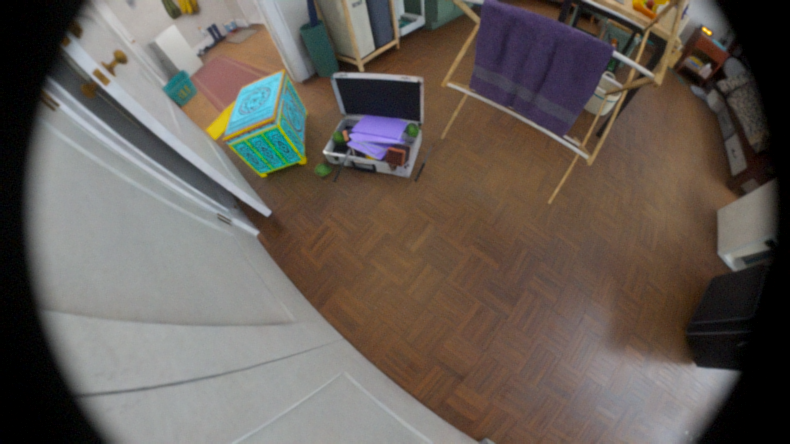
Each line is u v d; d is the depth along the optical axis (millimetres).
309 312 799
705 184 871
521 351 736
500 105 733
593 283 796
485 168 1093
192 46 2618
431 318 837
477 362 743
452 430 598
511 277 865
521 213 975
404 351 793
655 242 807
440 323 825
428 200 1051
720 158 927
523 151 1114
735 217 599
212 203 809
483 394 686
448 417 662
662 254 774
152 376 150
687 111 1170
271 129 948
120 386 105
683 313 624
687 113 1159
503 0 2159
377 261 957
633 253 811
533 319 781
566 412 591
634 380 572
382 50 1555
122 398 97
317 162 1219
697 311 548
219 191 1047
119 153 382
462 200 1033
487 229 963
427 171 1117
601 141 612
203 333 293
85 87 243
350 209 1073
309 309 826
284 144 1056
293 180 1187
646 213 878
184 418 143
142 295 235
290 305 719
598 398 583
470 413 659
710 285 570
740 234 533
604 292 770
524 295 827
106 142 336
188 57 2153
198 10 2297
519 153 1111
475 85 746
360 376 612
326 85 1538
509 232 946
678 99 1241
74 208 178
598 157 1055
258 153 1053
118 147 374
